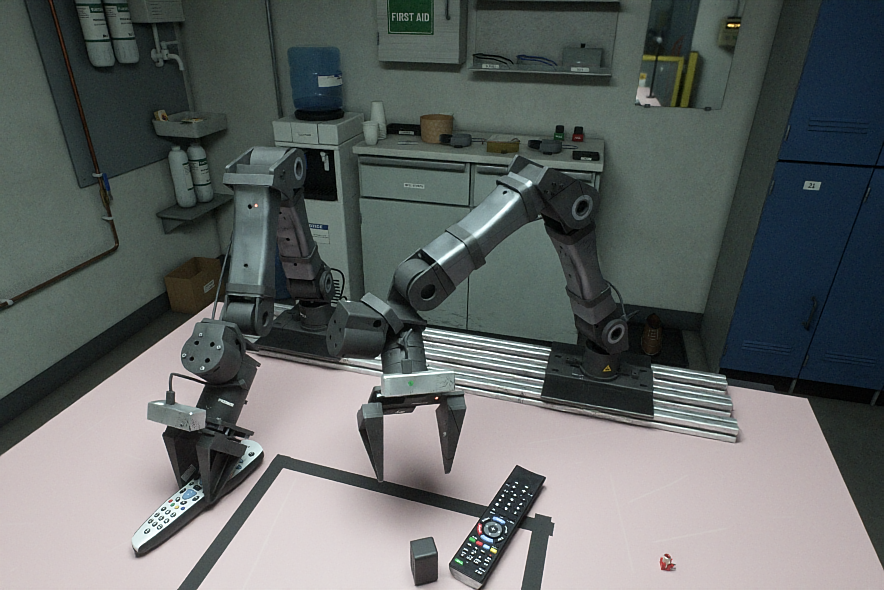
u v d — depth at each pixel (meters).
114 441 0.935
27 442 0.931
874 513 1.809
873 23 1.728
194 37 2.781
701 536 0.779
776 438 0.955
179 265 2.989
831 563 0.743
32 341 2.219
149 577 0.717
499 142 2.226
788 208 2.021
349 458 0.905
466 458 0.907
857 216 1.978
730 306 2.303
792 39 1.965
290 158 0.897
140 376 1.095
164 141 2.753
